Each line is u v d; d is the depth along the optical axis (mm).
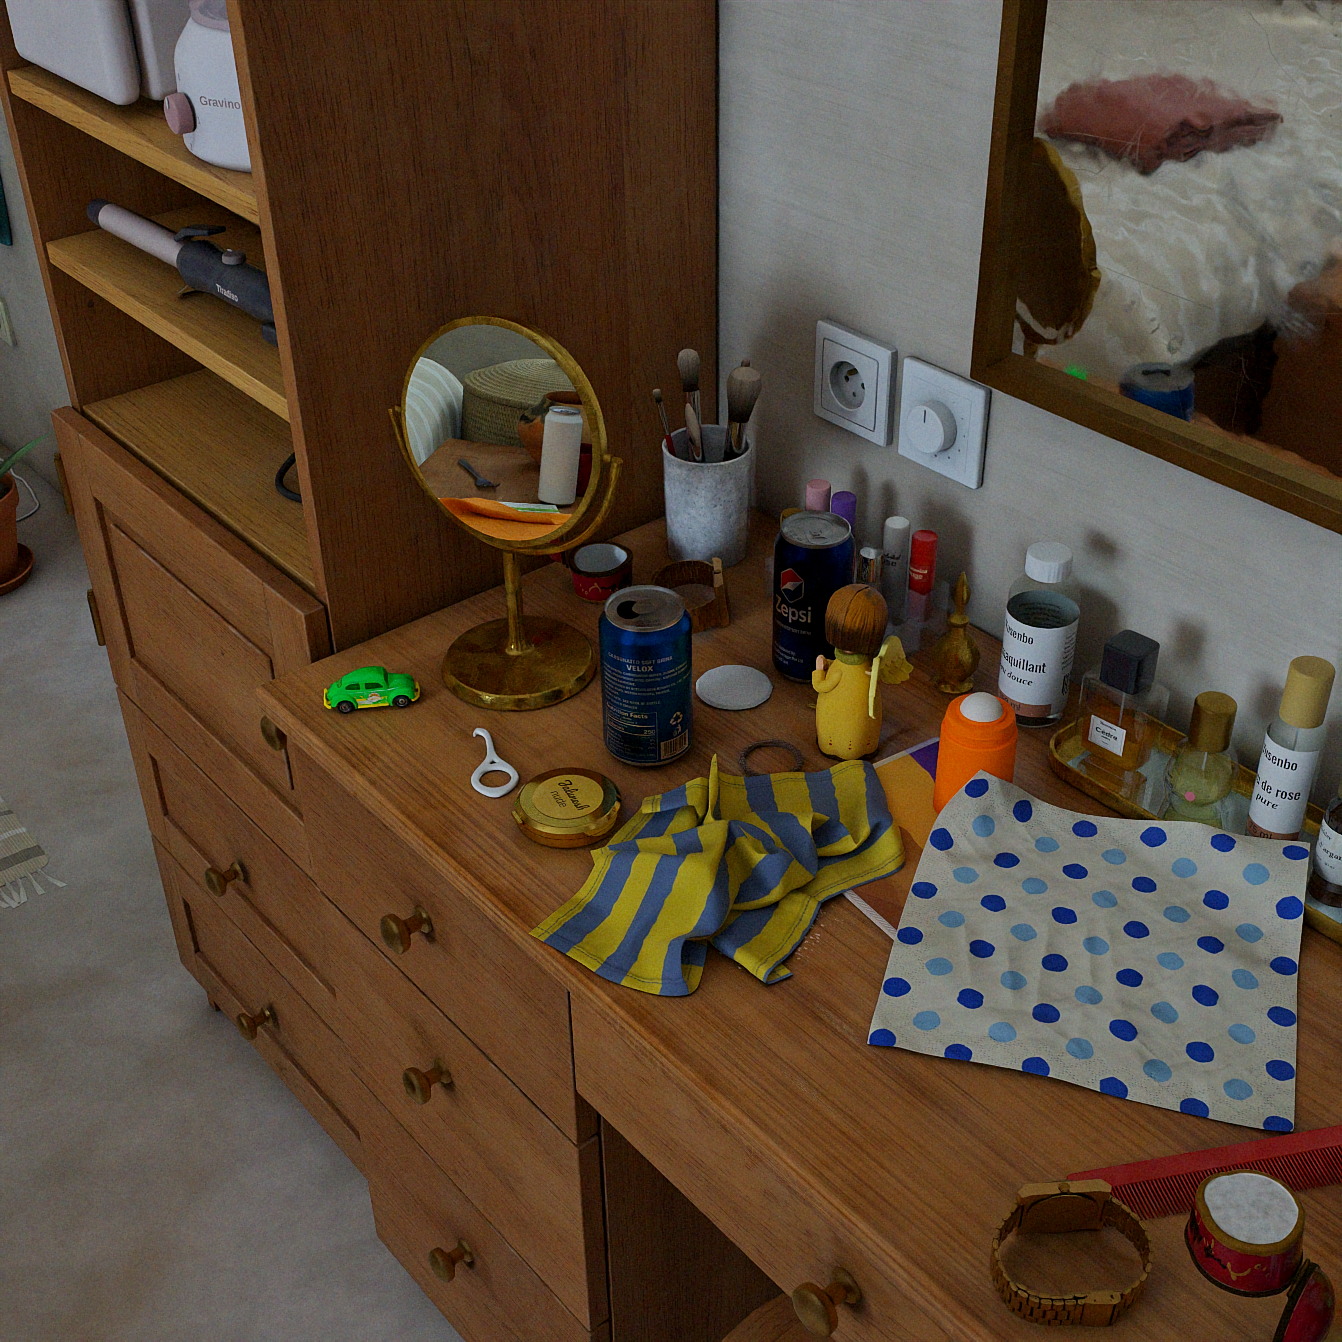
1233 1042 998
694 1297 1407
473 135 1244
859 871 1120
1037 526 1280
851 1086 977
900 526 1318
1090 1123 952
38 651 2750
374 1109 1542
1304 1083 974
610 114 1315
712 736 1254
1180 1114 957
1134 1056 988
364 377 1273
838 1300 962
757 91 1341
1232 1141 941
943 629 1367
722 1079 983
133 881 2287
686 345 1470
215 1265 1787
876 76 1239
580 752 1241
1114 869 1118
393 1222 1627
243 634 1470
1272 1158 926
